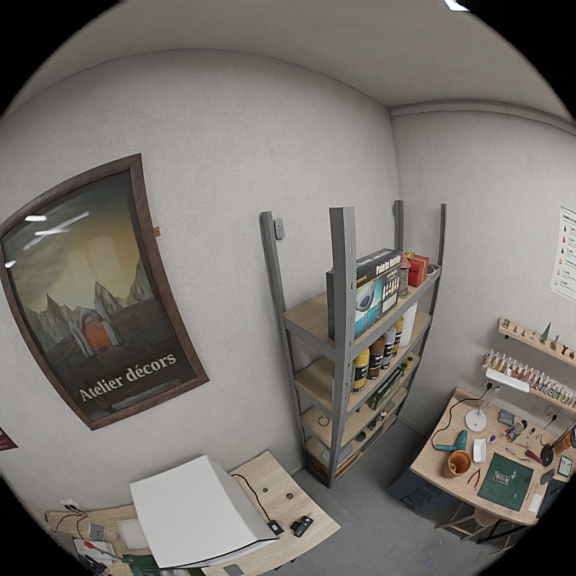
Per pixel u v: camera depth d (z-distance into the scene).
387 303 0.596
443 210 0.803
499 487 0.284
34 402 0.227
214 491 0.466
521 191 0.416
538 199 0.343
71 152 0.209
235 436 0.784
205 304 0.559
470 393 0.926
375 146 0.790
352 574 0.383
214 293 0.566
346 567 0.460
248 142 0.480
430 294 1.083
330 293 0.491
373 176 0.835
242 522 0.364
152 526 0.276
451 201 0.778
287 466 1.201
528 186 0.368
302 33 0.251
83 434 0.358
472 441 0.640
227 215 0.522
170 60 0.236
